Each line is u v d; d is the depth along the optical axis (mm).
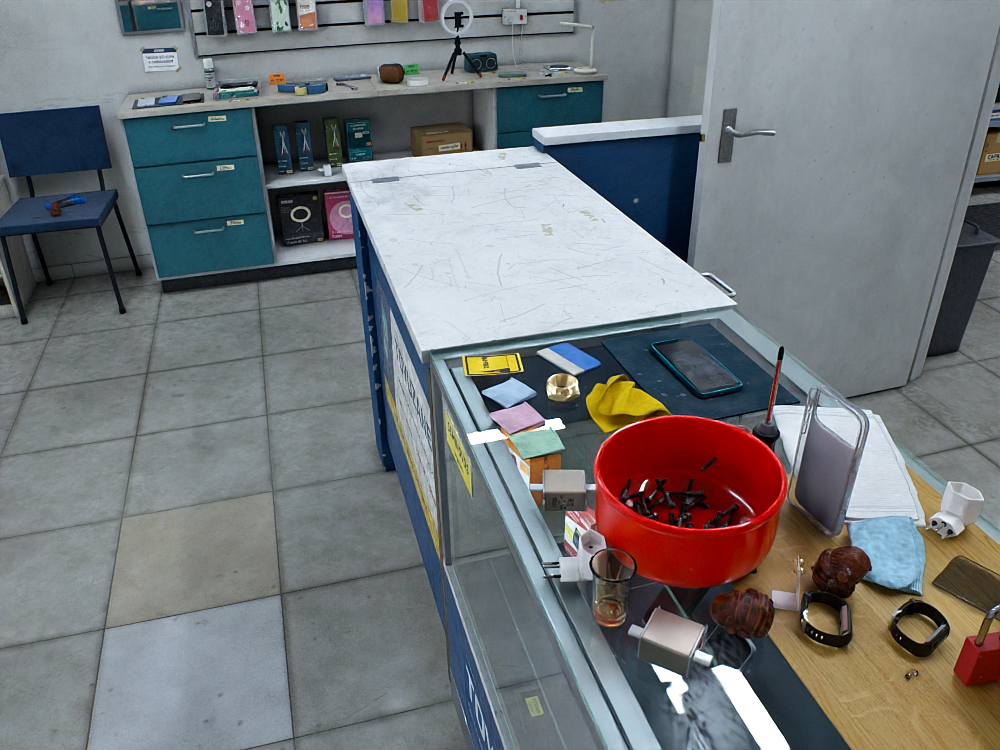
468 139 3921
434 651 1949
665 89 4376
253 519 2378
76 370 3160
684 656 730
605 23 4109
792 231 2458
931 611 787
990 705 703
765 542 811
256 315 3559
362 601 2093
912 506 932
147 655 1941
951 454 2597
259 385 3041
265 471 2579
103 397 2981
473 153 2299
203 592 2123
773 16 2098
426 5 3725
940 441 2661
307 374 3107
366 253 2196
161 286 3851
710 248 2398
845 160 2389
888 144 2408
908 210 2556
